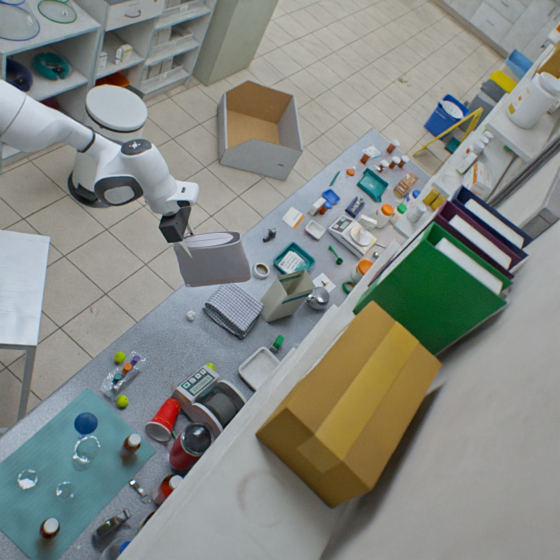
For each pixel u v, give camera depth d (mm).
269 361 1916
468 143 2121
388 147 3025
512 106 1733
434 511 578
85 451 1505
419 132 5107
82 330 2660
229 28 3785
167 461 1584
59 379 2485
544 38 6662
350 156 2825
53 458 1462
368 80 5264
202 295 1958
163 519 920
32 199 2957
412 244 891
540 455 487
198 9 3507
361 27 5851
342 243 2424
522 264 992
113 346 1711
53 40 2574
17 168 3029
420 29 6489
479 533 478
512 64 5533
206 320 1907
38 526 1363
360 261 2289
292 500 748
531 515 435
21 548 1323
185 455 1462
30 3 2642
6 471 1400
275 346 1914
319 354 906
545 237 995
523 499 460
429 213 2174
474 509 514
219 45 3886
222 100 3951
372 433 730
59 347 2566
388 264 989
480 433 623
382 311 865
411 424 855
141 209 3229
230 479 728
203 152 3727
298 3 5555
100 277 2863
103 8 2758
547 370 598
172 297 1902
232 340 1905
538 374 609
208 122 3926
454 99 5249
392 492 715
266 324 2004
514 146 1659
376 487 779
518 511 453
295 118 3902
